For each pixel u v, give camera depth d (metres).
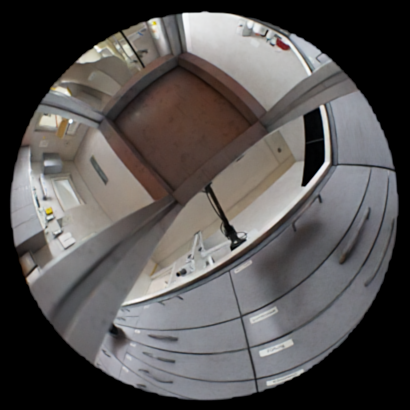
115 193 2.233
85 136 1.669
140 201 2.307
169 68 0.129
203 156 0.214
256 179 2.187
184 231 2.536
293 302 0.105
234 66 0.769
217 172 0.189
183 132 0.198
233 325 0.138
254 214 1.424
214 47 0.514
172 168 0.221
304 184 0.875
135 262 0.054
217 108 0.181
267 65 0.471
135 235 0.076
